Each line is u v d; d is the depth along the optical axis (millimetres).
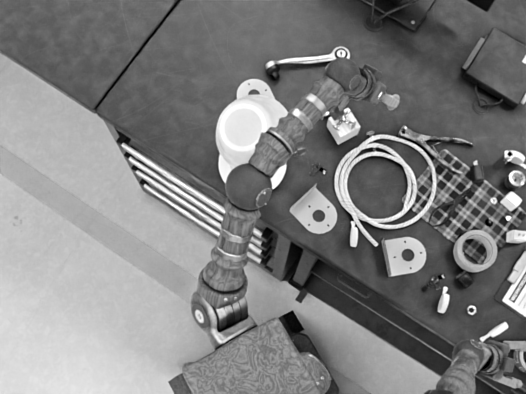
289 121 1459
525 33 2216
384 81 2176
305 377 1544
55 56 2201
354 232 2009
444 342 2444
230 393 1535
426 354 2791
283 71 2185
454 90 2168
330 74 1494
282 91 2168
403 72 2183
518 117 2146
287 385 1539
